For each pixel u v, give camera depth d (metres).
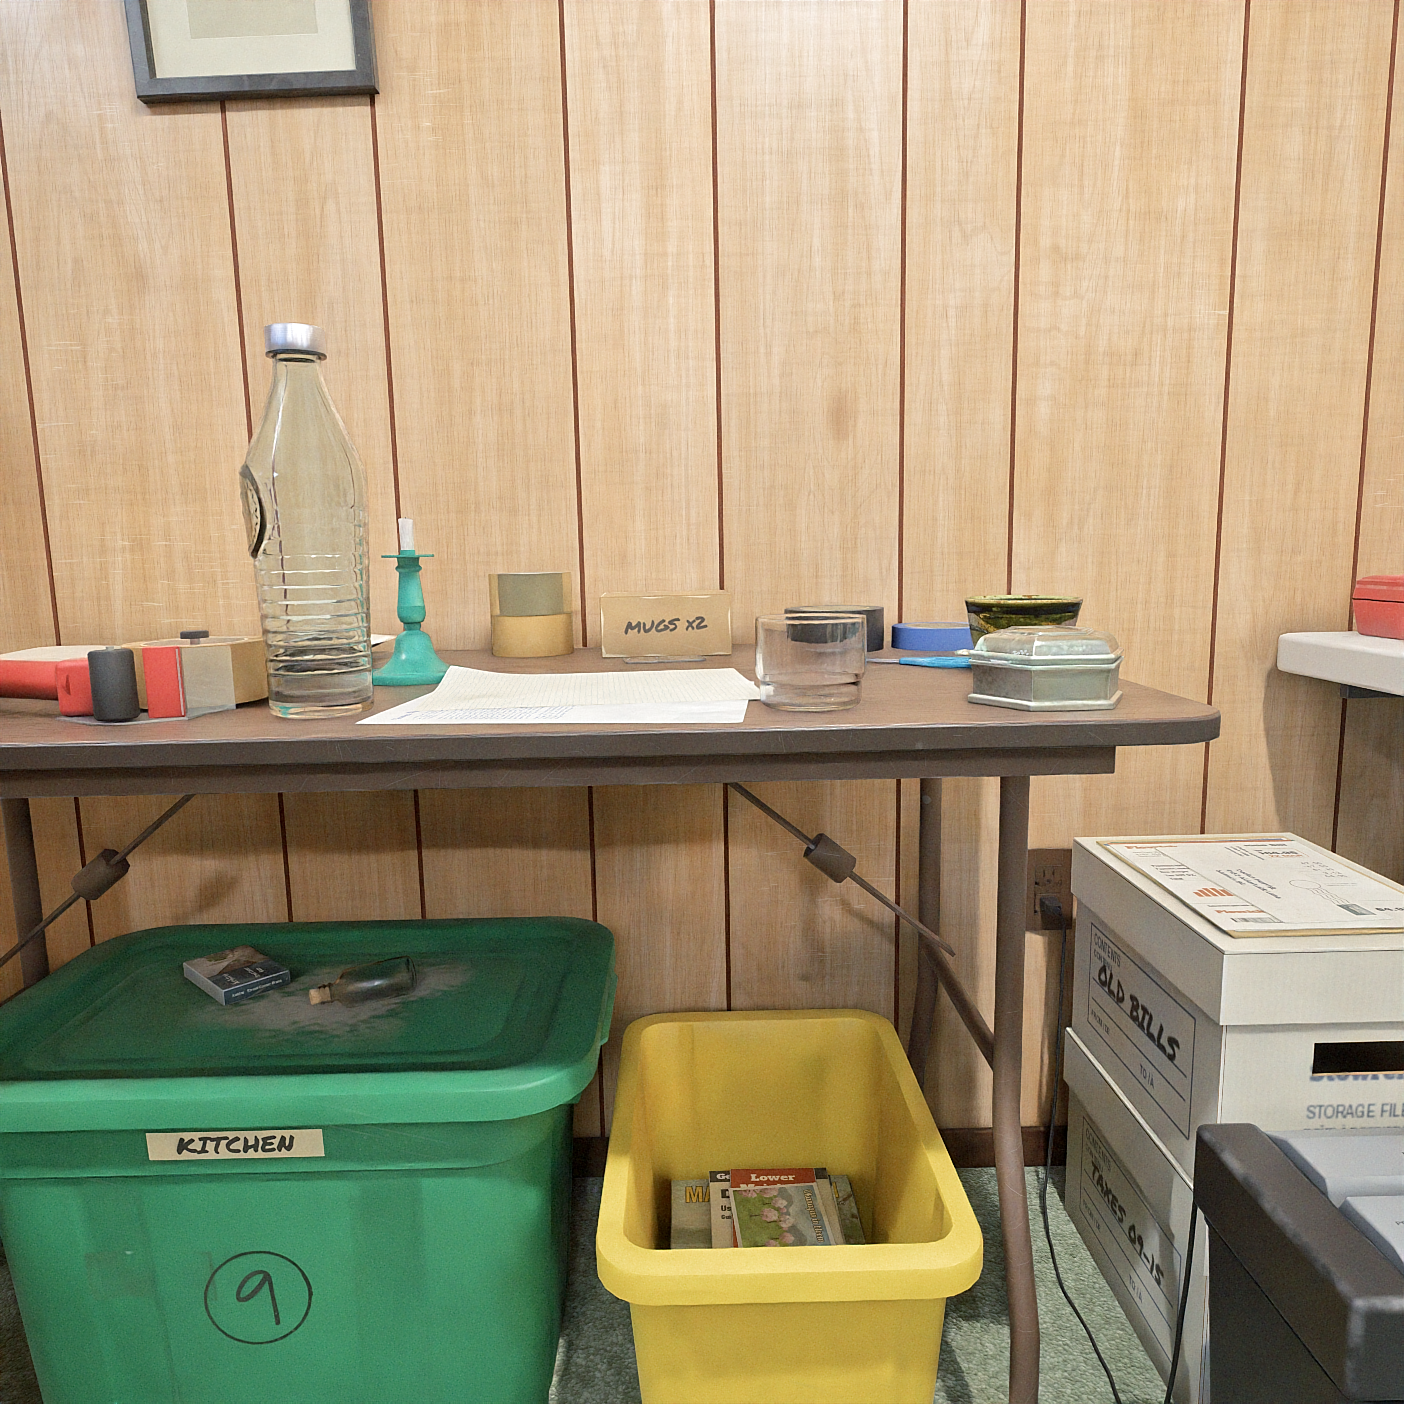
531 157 1.224
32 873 1.103
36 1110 0.845
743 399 1.269
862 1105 1.219
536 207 1.233
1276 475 1.289
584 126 1.219
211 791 0.744
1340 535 1.301
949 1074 1.406
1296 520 1.298
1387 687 1.070
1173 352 1.266
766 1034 1.222
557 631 1.190
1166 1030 1.027
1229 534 1.300
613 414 1.270
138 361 1.254
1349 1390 0.621
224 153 1.220
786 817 1.349
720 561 1.300
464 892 1.360
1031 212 1.239
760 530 1.293
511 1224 0.915
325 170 1.224
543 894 1.361
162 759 0.690
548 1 1.199
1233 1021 0.911
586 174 1.228
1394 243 1.249
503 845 1.351
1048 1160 1.325
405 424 1.269
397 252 1.239
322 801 1.339
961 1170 1.414
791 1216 1.118
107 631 1.303
